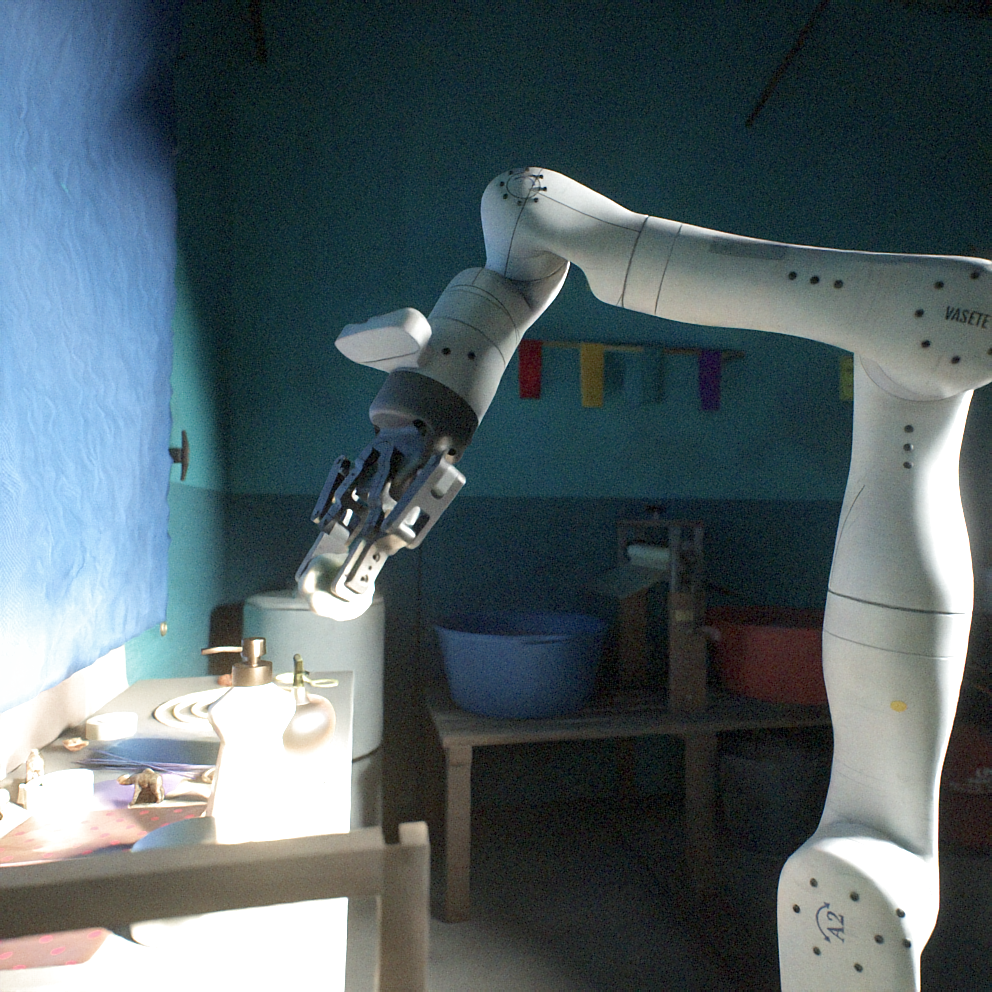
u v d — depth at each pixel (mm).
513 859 1805
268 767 560
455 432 482
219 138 1851
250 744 554
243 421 2019
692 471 2306
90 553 828
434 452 472
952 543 494
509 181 525
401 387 478
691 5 2354
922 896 501
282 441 2039
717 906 1598
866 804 550
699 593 1690
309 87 2087
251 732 549
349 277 2094
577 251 522
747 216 2375
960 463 2520
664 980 1344
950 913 1592
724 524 2323
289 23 2081
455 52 2182
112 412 929
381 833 303
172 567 1409
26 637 678
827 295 478
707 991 1316
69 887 267
